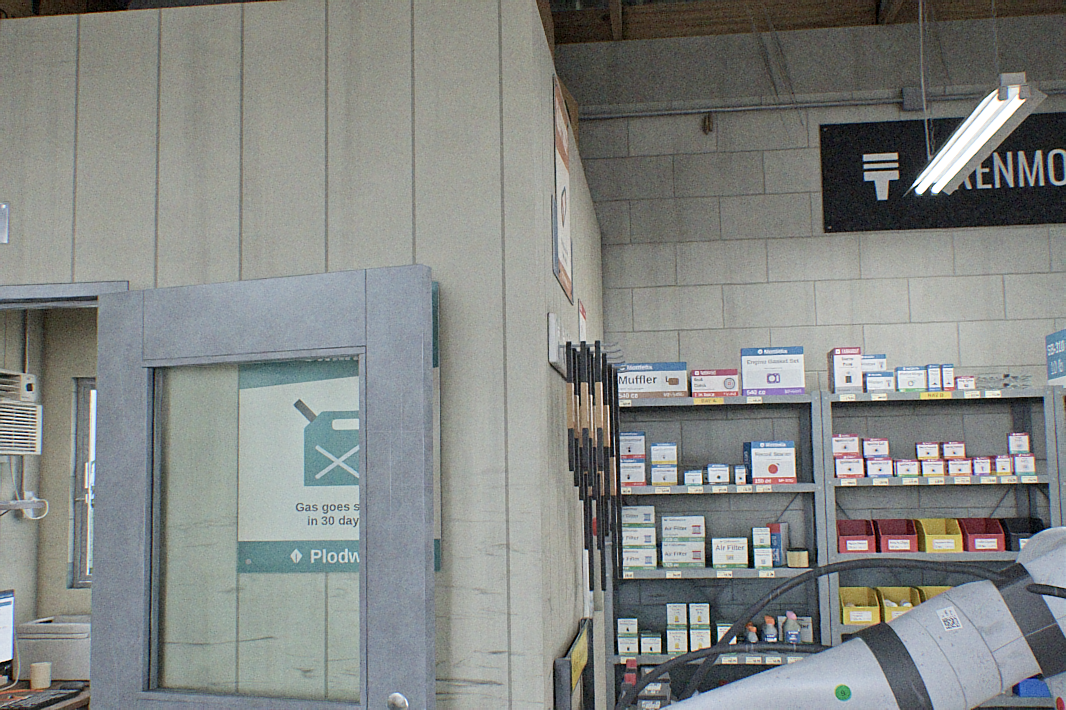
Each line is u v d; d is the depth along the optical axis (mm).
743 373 4848
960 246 5193
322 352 2435
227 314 2536
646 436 5276
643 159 5405
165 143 2748
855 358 4789
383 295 2396
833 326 5225
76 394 5674
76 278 2741
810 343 5230
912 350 5173
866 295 5221
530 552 2550
